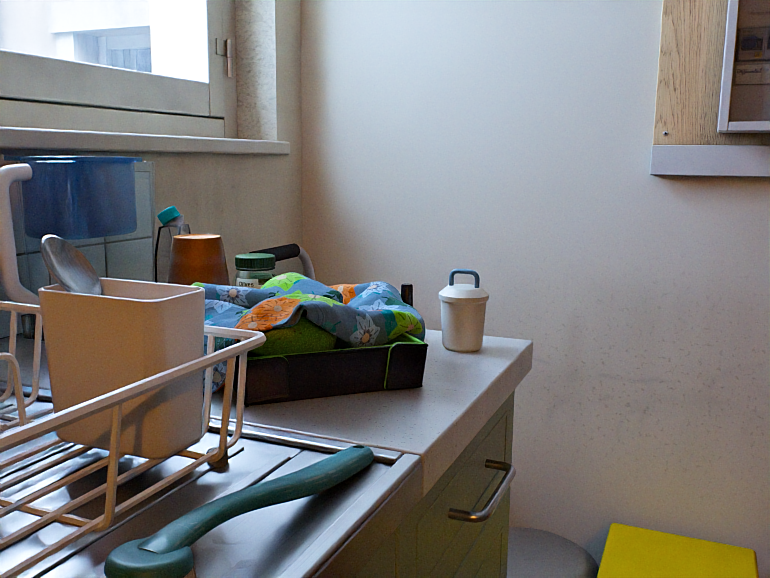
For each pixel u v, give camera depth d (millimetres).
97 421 521
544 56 1330
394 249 1503
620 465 1388
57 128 1075
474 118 1397
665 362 1328
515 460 1469
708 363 1300
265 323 660
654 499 1373
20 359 812
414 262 1490
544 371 1418
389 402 682
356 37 1465
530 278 1401
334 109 1508
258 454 574
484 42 1368
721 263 1267
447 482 697
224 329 563
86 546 434
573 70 1314
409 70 1433
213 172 1278
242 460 562
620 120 1296
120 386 506
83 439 530
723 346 1286
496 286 1430
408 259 1494
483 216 1419
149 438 505
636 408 1361
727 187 1246
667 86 1244
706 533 1345
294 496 461
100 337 505
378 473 542
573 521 1441
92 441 527
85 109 1121
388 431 609
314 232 1569
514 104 1364
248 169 1375
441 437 602
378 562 548
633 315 1338
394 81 1448
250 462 559
